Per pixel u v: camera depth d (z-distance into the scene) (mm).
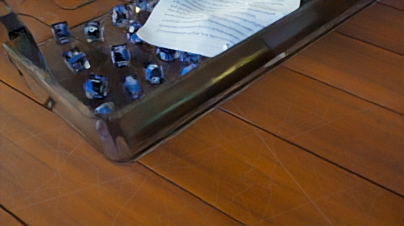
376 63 347
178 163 272
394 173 268
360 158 277
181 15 355
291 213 247
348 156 278
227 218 244
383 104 313
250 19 346
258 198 254
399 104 313
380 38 372
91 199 252
